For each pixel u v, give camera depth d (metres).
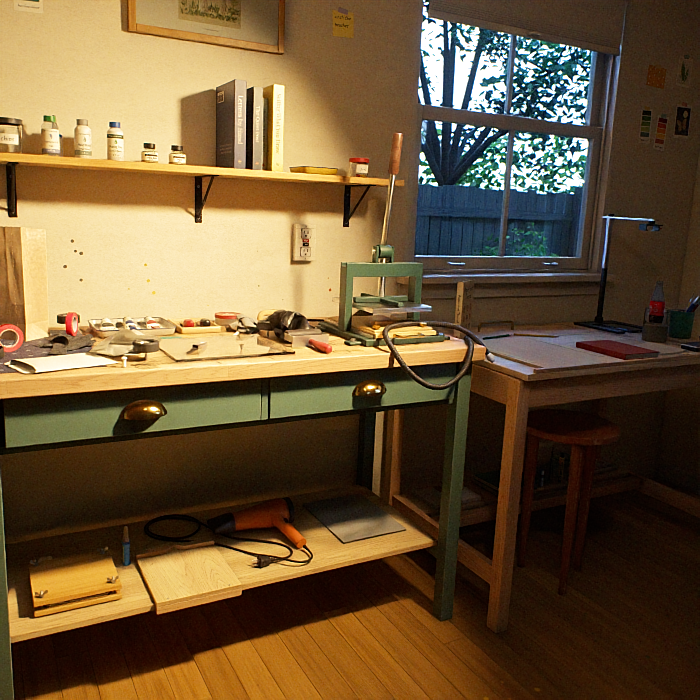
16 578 1.809
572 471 2.202
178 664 1.867
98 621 1.661
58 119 1.878
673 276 3.188
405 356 1.824
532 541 2.664
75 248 1.961
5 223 1.866
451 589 2.107
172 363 1.581
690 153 3.082
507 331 2.590
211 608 2.132
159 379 1.526
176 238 2.089
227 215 2.149
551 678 1.874
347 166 2.308
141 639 1.966
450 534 2.062
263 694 1.766
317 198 2.280
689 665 1.955
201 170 1.877
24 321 1.742
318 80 2.203
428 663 1.915
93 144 1.931
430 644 2.000
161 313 2.111
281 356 1.705
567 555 2.257
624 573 2.451
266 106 1.991
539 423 2.272
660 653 2.004
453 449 2.005
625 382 2.130
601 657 1.974
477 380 2.084
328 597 2.220
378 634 2.037
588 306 2.966
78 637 1.963
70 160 1.721
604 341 2.354
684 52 2.943
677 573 2.467
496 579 2.045
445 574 2.084
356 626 2.071
